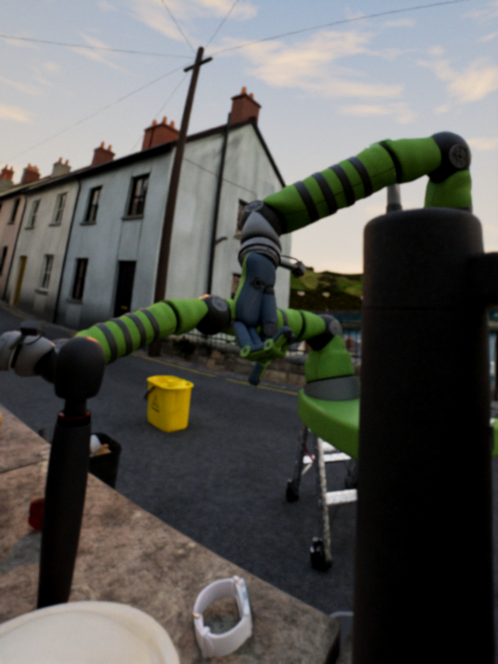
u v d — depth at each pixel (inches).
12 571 12.65
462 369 6.72
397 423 6.70
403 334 7.23
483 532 5.87
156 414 115.28
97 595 12.23
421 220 7.80
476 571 5.55
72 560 11.95
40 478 20.32
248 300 18.05
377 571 5.97
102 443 63.27
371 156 23.35
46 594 11.06
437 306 7.14
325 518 56.05
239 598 11.65
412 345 7.05
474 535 5.75
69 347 14.09
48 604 10.98
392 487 6.32
